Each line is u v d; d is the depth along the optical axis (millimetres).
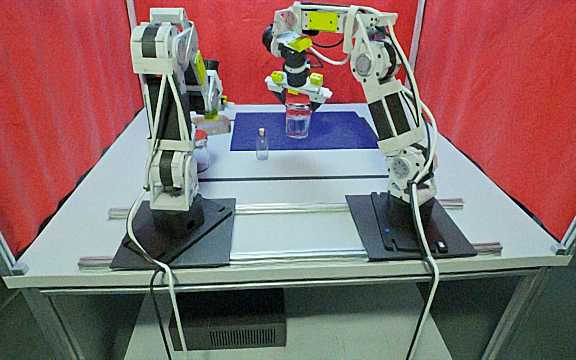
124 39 1365
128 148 1183
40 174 811
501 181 989
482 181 1023
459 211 890
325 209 875
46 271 690
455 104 1235
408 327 1351
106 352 1477
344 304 1445
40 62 818
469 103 1139
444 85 1302
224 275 710
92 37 1072
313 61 1535
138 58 590
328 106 1592
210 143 1227
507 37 954
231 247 762
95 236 788
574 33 756
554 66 797
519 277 1880
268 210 868
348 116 1469
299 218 855
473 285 1834
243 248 760
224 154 1154
